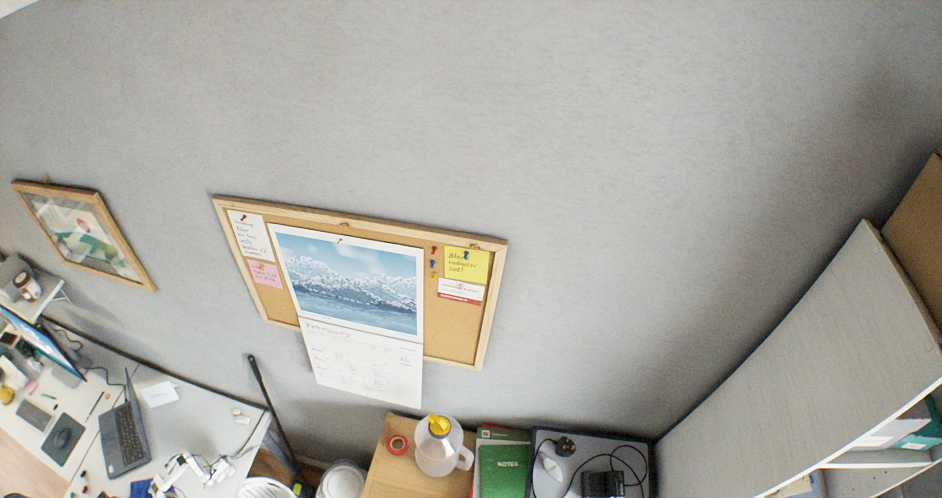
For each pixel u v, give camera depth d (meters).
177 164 0.720
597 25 0.410
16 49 0.562
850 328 0.436
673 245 0.600
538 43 0.444
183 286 1.054
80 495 1.200
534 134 0.533
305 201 0.718
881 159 0.379
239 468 1.383
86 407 1.470
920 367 0.290
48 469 1.836
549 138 0.532
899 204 0.369
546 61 0.458
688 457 0.849
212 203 0.778
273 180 0.698
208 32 0.509
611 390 0.930
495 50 0.463
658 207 0.561
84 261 1.119
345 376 1.102
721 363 0.772
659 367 0.827
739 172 0.481
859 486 0.566
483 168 0.591
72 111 0.668
